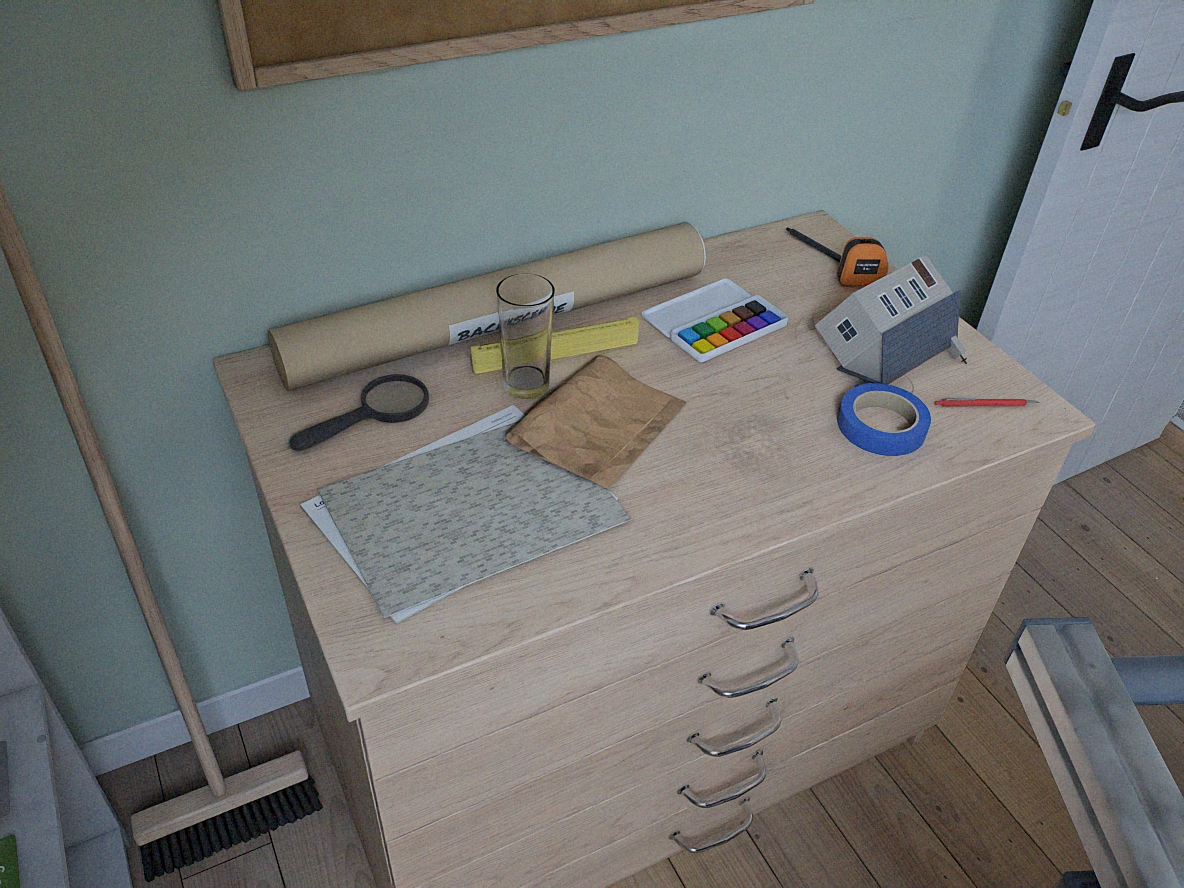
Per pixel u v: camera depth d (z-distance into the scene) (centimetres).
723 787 154.3
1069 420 133.4
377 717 102.3
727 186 160.3
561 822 136.3
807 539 117.1
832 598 131.9
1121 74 155.3
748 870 169.5
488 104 132.6
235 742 183.0
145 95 112.9
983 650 204.7
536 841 136.4
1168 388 238.1
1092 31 150.2
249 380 132.6
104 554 149.3
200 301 131.3
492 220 144.1
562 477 120.8
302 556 111.1
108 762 175.9
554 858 142.4
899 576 136.9
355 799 148.4
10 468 133.6
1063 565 222.5
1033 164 192.0
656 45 138.7
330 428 124.2
